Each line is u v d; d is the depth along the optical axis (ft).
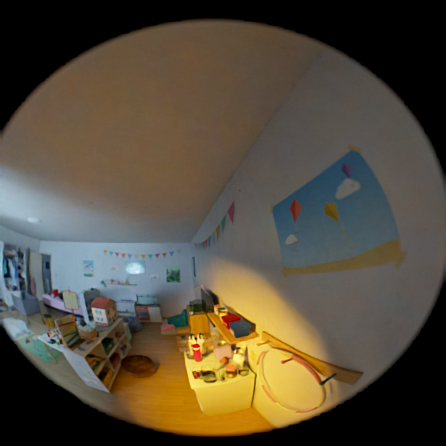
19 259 5.043
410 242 0.344
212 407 1.045
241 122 2.010
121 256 12.820
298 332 1.365
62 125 1.029
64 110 0.741
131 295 11.842
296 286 1.639
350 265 0.938
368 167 0.680
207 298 5.245
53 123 0.833
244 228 3.234
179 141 2.417
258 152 2.469
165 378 3.116
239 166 3.354
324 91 0.671
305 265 1.535
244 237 3.235
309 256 1.484
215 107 1.667
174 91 1.260
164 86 1.126
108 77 0.595
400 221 0.452
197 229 9.610
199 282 9.759
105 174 2.971
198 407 1.249
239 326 2.408
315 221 1.404
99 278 11.430
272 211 2.232
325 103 0.787
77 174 2.590
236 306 3.528
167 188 4.213
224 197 4.520
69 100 0.608
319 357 0.822
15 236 5.114
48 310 5.782
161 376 3.229
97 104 1.035
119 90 0.949
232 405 1.144
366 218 0.793
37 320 3.022
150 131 2.025
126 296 11.663
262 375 1.663
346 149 0.850
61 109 0.672
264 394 1.181
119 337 4.902
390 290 0.444
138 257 13.255
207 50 0.510
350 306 0.809
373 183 0.673
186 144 2.527
